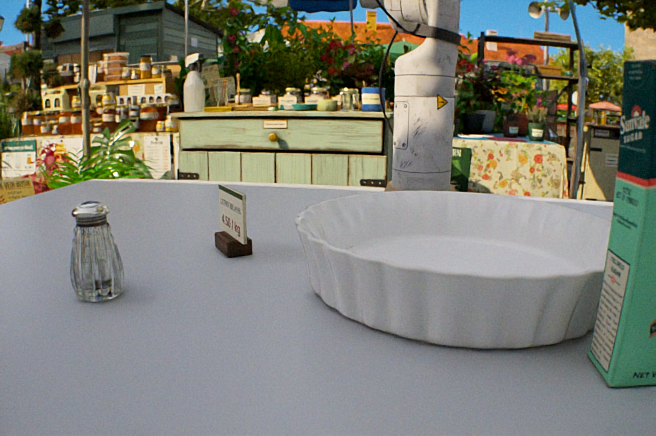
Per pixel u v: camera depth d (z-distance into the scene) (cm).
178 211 67.4
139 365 27.3
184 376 26.4
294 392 25.2
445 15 66.7
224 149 176.8
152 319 33.5
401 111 72.6
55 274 41.7
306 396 24.9
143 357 28.2
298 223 38.3
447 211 52.2
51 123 263.4
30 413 21.7
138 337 30.7
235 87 259.8
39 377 25.0
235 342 30.6
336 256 31.8
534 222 47.8
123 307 35.3
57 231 56.5
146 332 31.5
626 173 23.7
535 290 26.9
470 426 22.1
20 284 38.9
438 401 24.3
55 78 301.8
